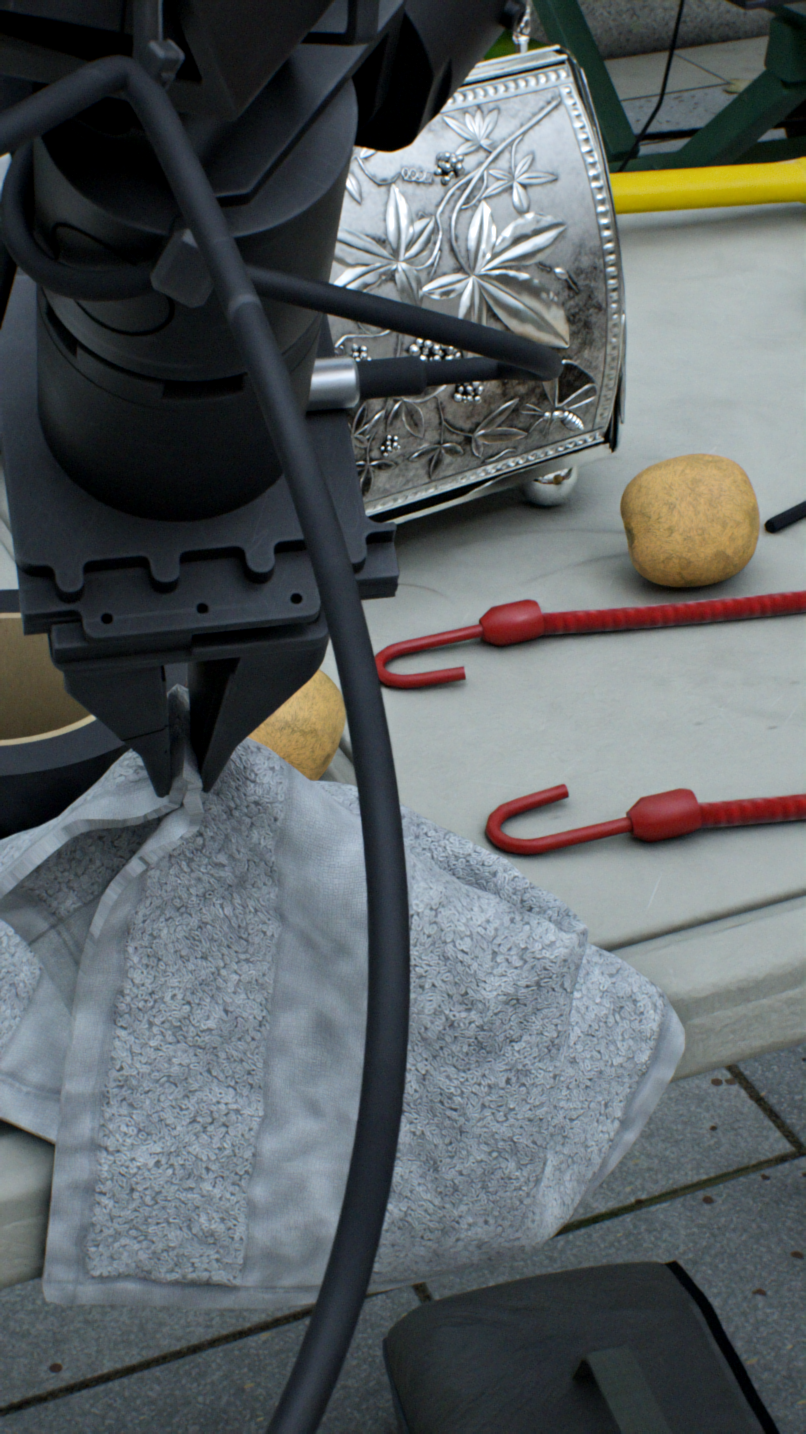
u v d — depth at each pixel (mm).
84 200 417
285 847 600
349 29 405
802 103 2979
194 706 584
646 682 832
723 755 791
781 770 783
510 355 449
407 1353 1438
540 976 607
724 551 868
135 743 557
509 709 819
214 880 614
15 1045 650
